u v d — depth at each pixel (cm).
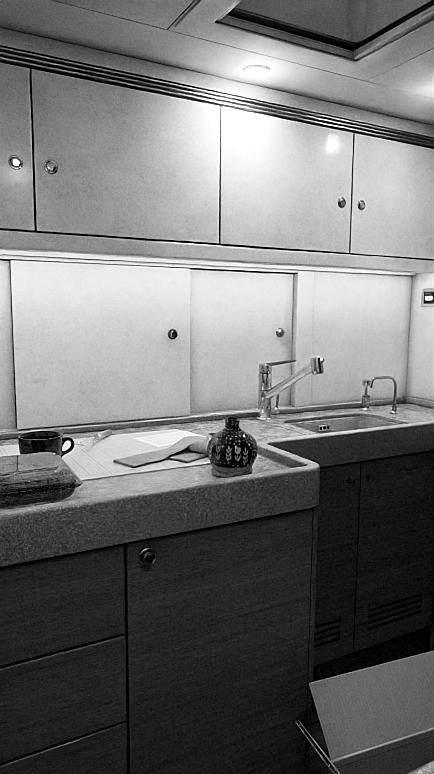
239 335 222.7
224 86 184.5
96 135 167.4
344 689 141.9
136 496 119.4
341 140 208.6
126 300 197.3
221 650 136.1
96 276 191.4
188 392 212.8
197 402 217.5
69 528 113.3
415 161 226.6
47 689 116.8
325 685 141.1
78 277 188.6
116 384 199.2
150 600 125.5
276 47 161.5
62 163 163.9
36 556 110.9
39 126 159.8
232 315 220.1
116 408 200.3
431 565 211.9
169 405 209.8
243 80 186.4
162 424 207.6
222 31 152.6
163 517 122.9
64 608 116.4
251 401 229.0
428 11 145.0
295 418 223.1
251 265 216.6
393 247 226.6
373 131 216.0
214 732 138.1
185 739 134.3
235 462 141.4
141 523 120.6
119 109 169.6
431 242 236.0
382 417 228.8
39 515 110.2
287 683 147.2
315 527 145.3
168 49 164.7
